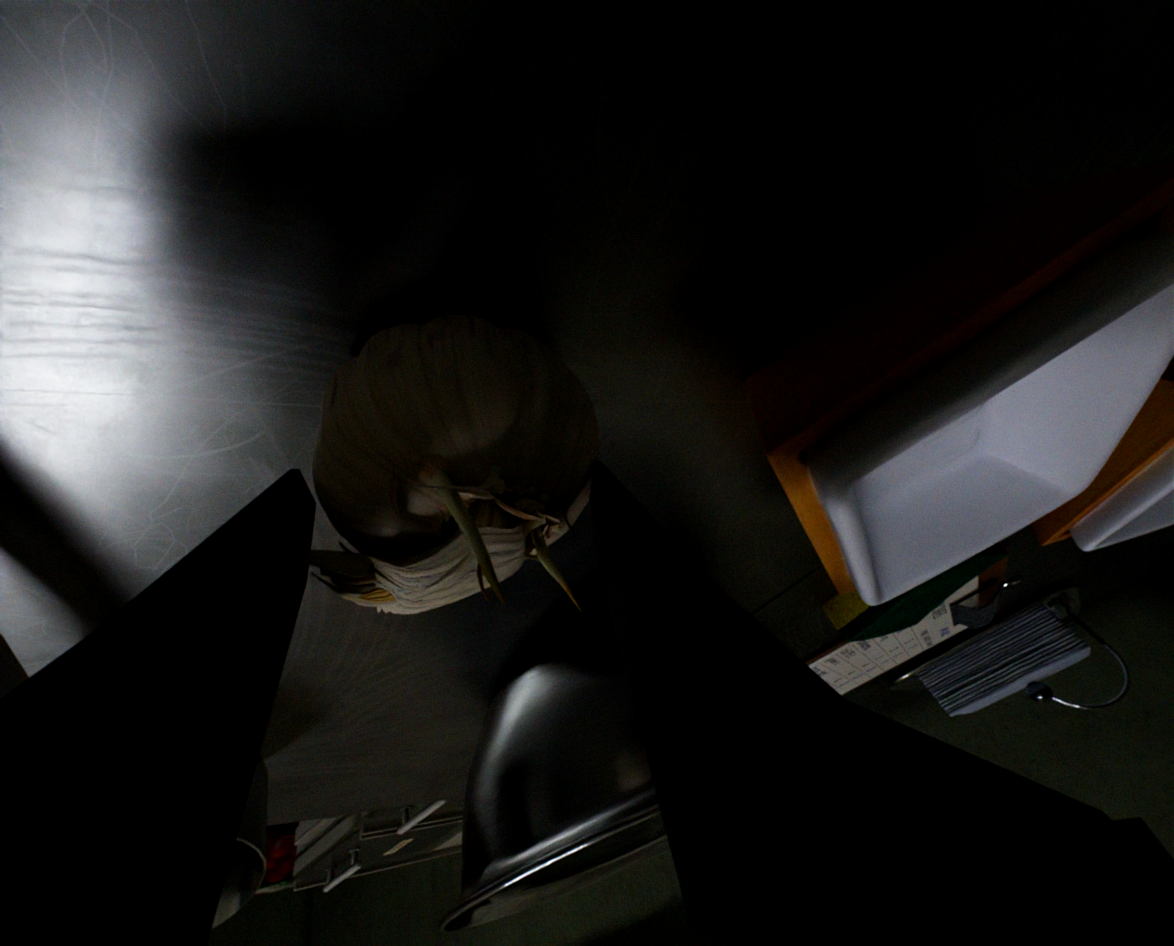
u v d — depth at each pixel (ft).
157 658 0.183
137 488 0.342
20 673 0.335
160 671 0.185
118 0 0.193
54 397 0.284
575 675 0.622
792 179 0.336
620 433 0.460
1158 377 0.381
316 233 0.269
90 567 0.375
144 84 0.210
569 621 0.703
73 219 0.233
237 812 0.241
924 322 0.347
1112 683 2.394
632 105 0.274
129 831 0.176
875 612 0.932
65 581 0.377
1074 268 0.325
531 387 0.273
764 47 0.275
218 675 0.219
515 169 0.278
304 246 0.271
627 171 0.298
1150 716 2.280
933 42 0.302
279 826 5.941
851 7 0.275
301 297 0.289
